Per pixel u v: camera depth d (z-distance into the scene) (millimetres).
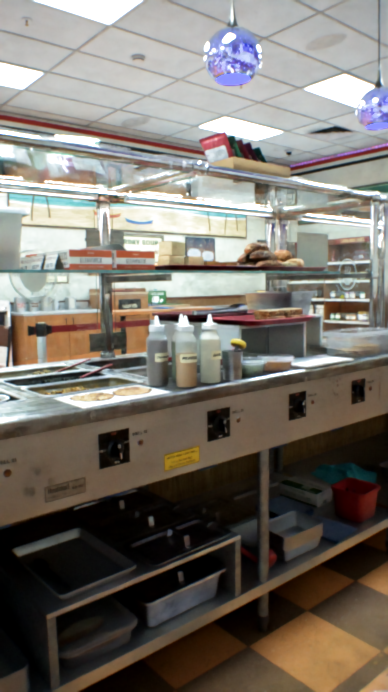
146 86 5881
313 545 2023
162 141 8130
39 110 6596
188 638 1816
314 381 1897
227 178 1841
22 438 1233
